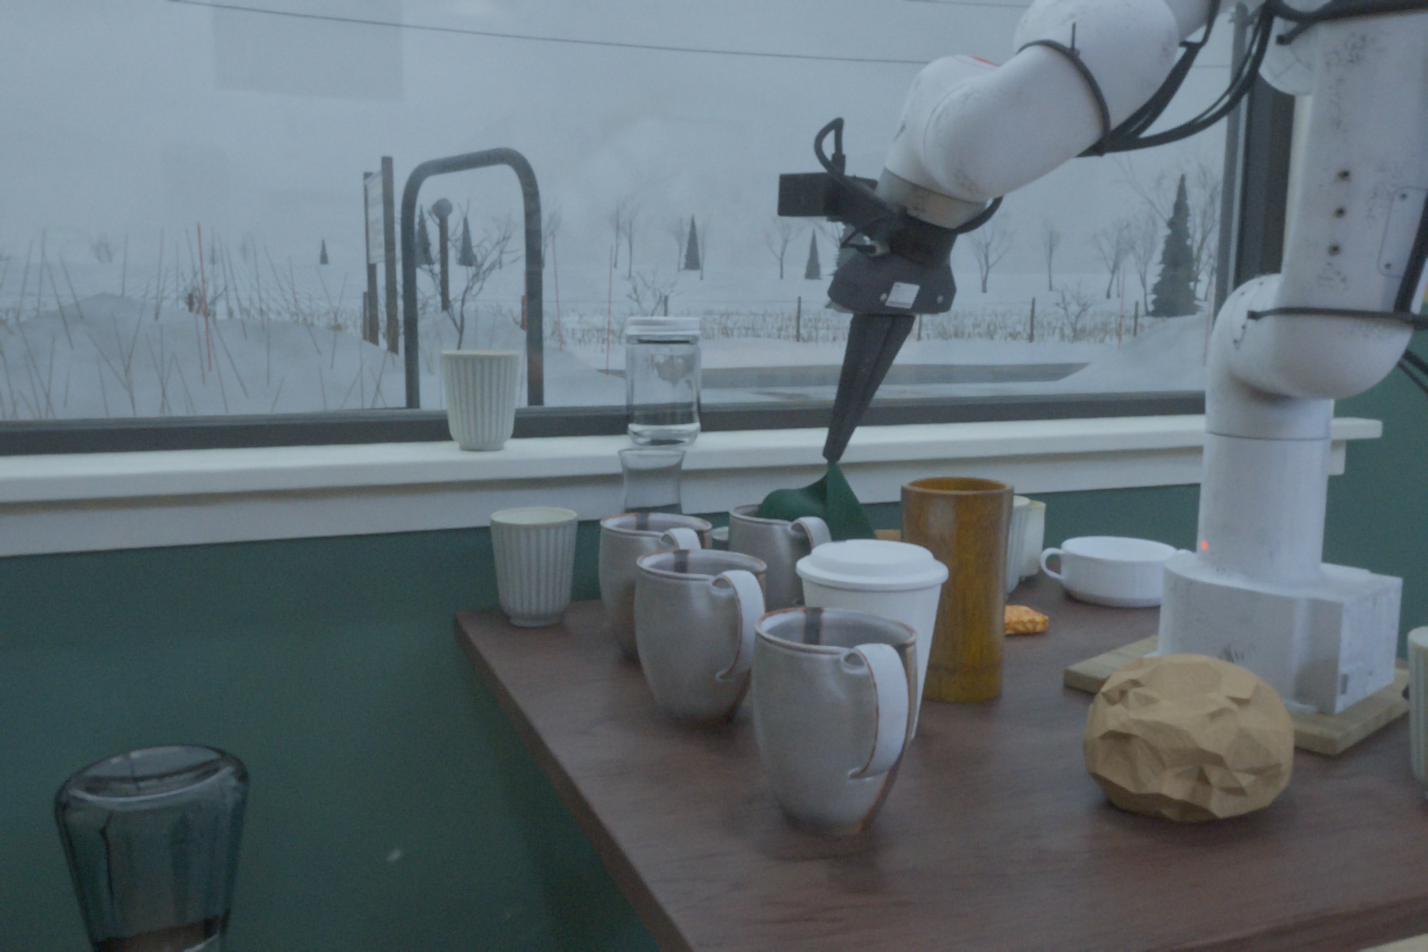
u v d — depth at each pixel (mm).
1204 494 863
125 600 1068
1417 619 1671
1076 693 871
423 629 1169
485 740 1207
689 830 642
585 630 1025
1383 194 697
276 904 1154
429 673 1177
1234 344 809
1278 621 800
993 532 833
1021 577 1210
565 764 731
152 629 1080
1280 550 827
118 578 1064
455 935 1224
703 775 716
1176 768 634
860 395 920
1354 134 697
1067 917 555
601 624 1044
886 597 731
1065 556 1147
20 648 1044
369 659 1154
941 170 787
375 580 1145
